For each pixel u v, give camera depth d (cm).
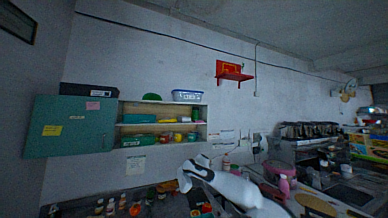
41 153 64.8
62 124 69.2
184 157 120.6
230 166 133.0
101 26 103.0
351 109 291.6
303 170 168.7
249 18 128.4
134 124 85.5
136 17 115.0
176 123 97.4
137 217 80.1
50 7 74.1
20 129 63.0
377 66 243.4
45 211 77.8
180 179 77.0
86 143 72.5
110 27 105.6
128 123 86.5
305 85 220.9
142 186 101.2
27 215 71.8
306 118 212.1
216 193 129.7
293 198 91.6
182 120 100.8
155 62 118.1
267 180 112.4
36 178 75.7
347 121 276.6
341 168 167.6
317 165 158.7
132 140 86.2
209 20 132.7
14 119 59.6
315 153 159.4
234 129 148.2
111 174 96.2
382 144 188.0
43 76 73.8
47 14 72.5
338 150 183.3
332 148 179.4
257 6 113.7
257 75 173.3
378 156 191.8
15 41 56.8
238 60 161.5
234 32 149.3
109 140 77.1
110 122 78.2
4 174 57.5
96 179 92.3
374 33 146.6
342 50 186.9
